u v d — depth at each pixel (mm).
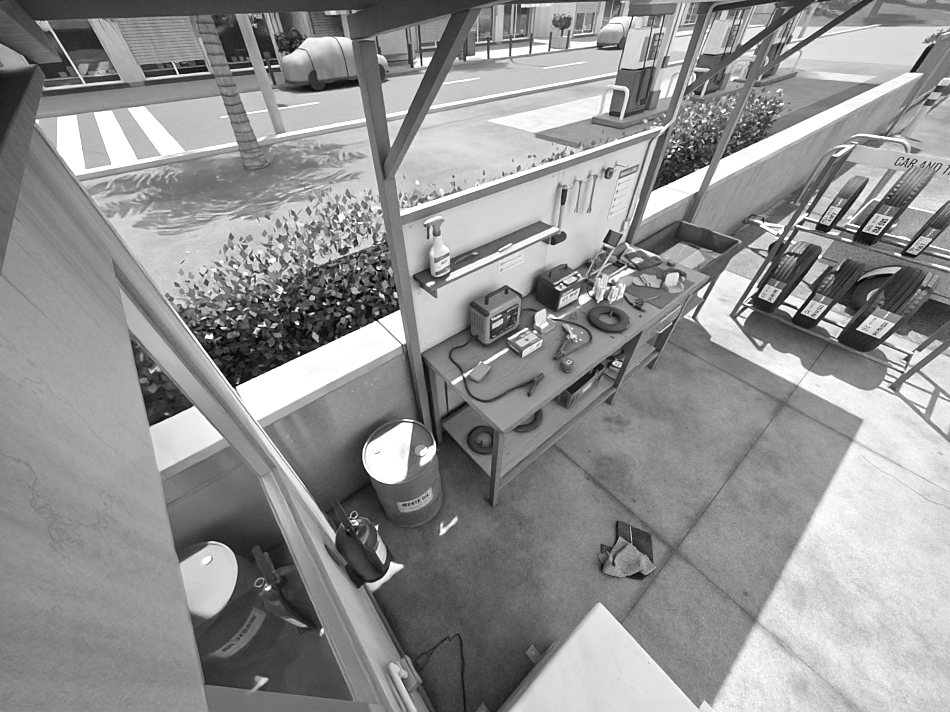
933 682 1617
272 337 1914
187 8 724
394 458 1843
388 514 2122
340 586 1077
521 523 2145
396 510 1981
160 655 222
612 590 1893
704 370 2990
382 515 2195
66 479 230
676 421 2637
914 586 1878
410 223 1432
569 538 2079
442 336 1952
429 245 1553
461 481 2340
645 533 2087
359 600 1326
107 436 306
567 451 2480
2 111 364
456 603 1866
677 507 2193
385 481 1741
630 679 1018
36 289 332
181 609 268
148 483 327
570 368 1764
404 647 1742
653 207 2943
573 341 1950
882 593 1859
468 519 2167
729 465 2382
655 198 3074
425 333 1849
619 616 1812
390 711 804
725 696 1598
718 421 2630
